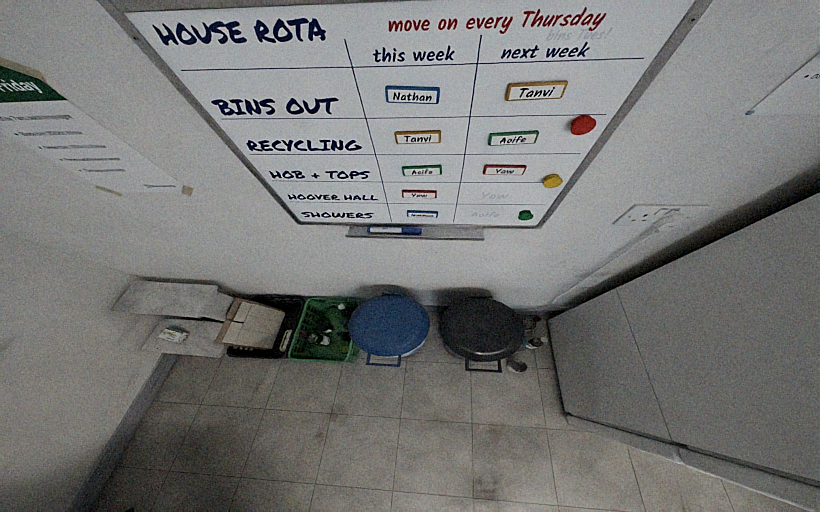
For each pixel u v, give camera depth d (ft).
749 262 1.813
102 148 1.698
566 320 4.285
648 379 2.607
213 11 0.986
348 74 1.171
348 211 2.184
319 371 4.795
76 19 1.055
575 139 1.420
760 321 1.734
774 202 1.842
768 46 1.017
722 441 1.921
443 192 1.891
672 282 2.396
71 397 3.633
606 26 0.965
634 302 2.841
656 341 2.535
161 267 3.858
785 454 1.579
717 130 1.356
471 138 1.450
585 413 3.628
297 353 4.509
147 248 3.219
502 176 1.710
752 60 1.062
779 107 1.225
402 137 1.432
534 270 3.211
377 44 1.057
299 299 4.909
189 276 4.197
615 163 1.594
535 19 0.957
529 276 3.406
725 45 1.021
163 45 1.102
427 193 1.865
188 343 4.384
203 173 1.879
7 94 1.376
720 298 1.985
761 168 1.570
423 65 1.120
